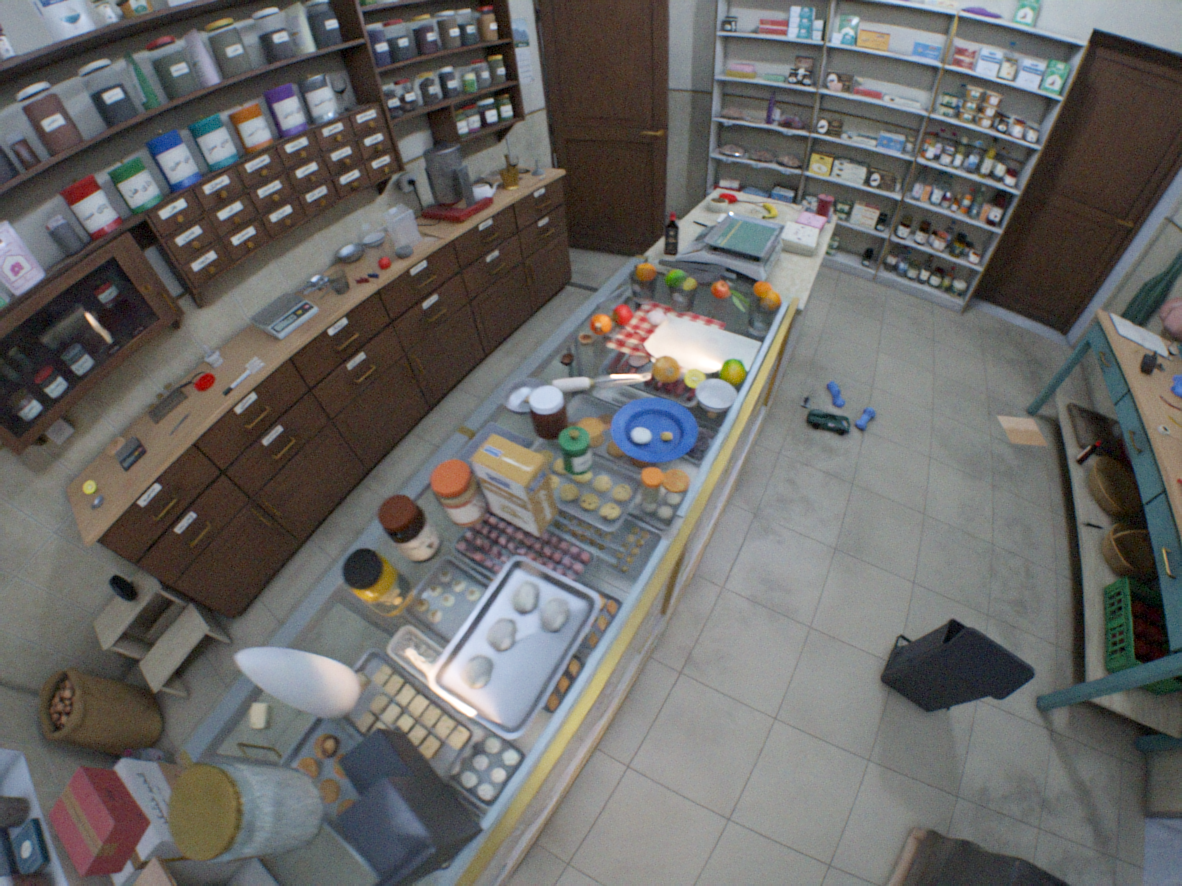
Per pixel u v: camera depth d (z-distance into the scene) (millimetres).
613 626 786
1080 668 1276
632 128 2655
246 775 495
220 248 1342
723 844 1176
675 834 1215
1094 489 1531
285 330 1597
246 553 1681
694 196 3656
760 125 2722
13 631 1093
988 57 1639
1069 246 2242
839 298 2980
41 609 1192
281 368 1562
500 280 2507
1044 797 1029
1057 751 1113
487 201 2165
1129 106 1464
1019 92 1740
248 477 1591
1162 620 1127
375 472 2289
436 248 1984
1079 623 1391
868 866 1047
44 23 611
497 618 800
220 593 1607
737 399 1094
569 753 830
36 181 819
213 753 673
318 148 1487
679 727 1445
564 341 1317
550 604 776
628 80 2396
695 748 1392
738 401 1090
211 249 1313
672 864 1153
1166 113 1347
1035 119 1783
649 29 2096
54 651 1257
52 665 1253
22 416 943
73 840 759
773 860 1118
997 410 2209
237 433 1487
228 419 1434
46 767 967
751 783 1292
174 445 1286
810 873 1071
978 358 2506
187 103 1102
